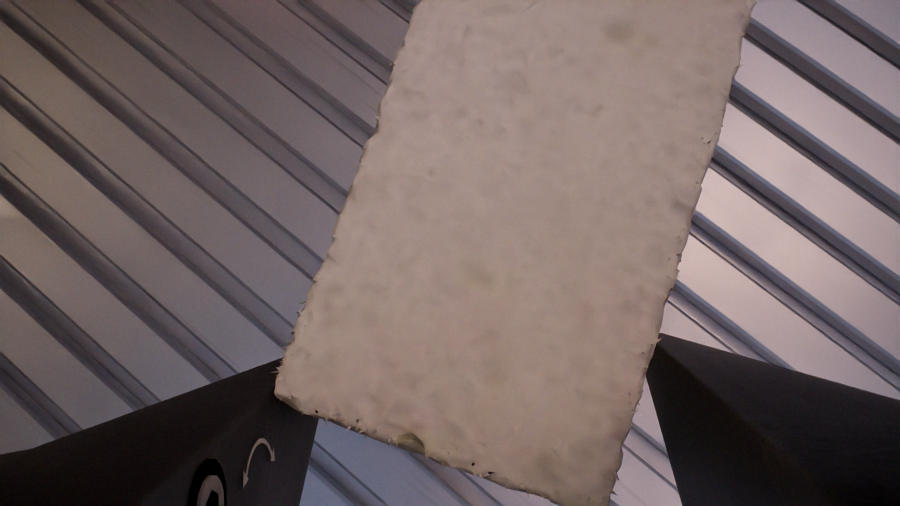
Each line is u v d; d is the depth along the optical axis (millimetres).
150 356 318
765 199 334
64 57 360
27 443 313
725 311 313
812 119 328
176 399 81
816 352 308
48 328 323
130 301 330
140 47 360
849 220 318
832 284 313
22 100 357
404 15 358
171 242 340
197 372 316
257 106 339
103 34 349
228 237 327
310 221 327
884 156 323
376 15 345
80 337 333
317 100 351
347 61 341
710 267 316
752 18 338
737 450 64
